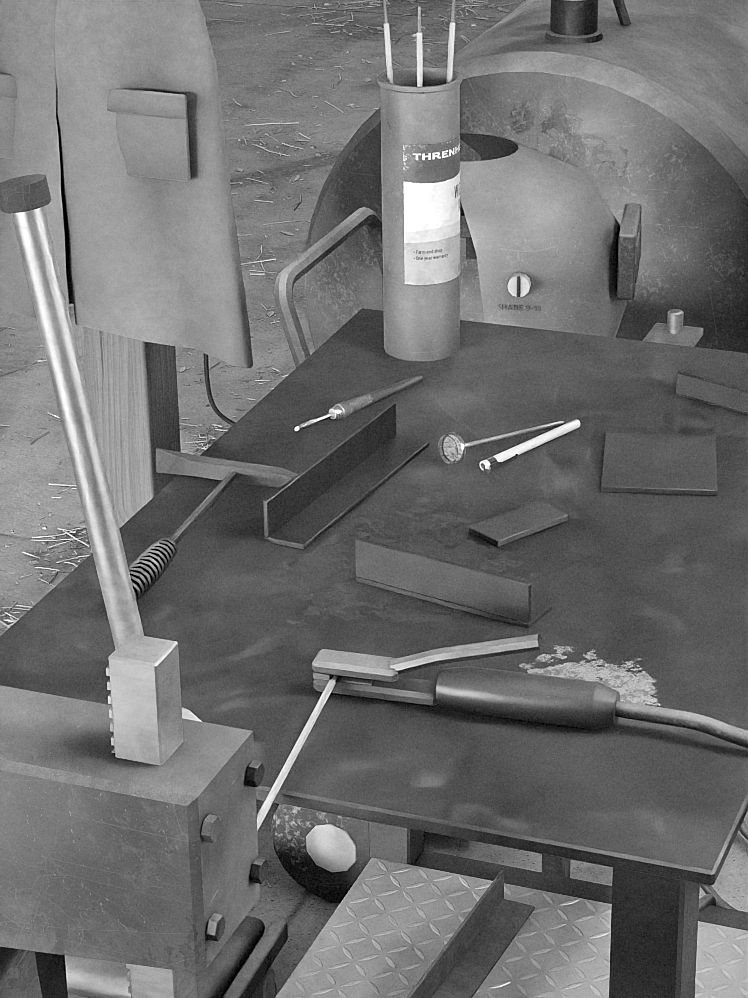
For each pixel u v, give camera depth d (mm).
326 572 1991
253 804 1195
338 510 2089
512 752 1725
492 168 2807
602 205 2860
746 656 1849
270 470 2144
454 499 2117
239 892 1194
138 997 1216
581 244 2809
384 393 2322
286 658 1857
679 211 3381
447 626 1901
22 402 4620
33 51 2845
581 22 3487
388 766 1710
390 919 2633
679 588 1955
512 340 2466
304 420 2284
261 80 6734
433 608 1930
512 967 2550
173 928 1159
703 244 3388
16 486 4266
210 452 2219
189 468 2162
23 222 1146
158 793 1133
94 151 2856
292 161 6027
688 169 3366
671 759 1713
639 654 1855
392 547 1944
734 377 2299
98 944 1180
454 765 1710
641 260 3418
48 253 1153
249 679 1828
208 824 1134
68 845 1162
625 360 2411
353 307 3621
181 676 1834
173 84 2812
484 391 2343
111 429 3118
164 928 1161
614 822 1639
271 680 1826
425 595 1941
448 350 2424
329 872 3057
